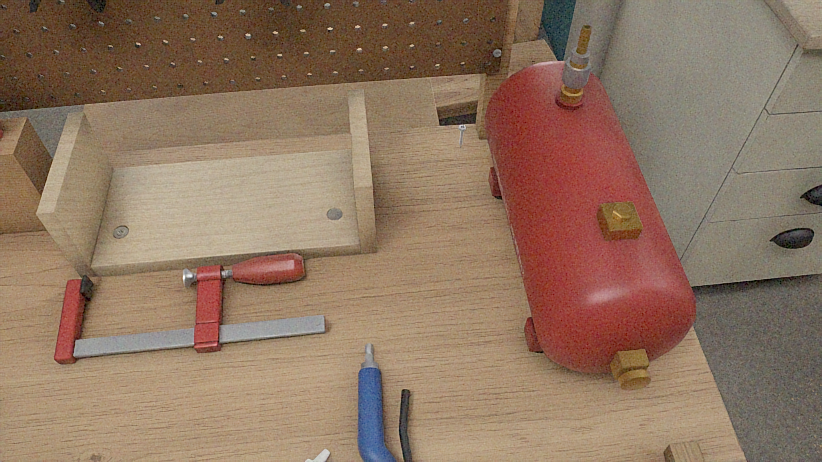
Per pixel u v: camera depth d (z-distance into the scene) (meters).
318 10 0.582
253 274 0.605
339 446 0.527
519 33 1.911
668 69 1.425
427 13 0.596
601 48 1.763
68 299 0.592
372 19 0.595
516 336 0.587
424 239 0.655
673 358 0.572
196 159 0.726
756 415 1.402
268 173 0.688
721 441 0.525
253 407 0.548
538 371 0.566
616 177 0.516
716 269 1.468
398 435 0.533
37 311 0.607
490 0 0.591
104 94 0.630
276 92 1.040
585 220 0.492
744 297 1.588
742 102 1.154
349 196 0.667
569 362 0.501
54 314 0.605
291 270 0.607
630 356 0.474
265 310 0.606
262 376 0.565
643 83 1.559
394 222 0.669
